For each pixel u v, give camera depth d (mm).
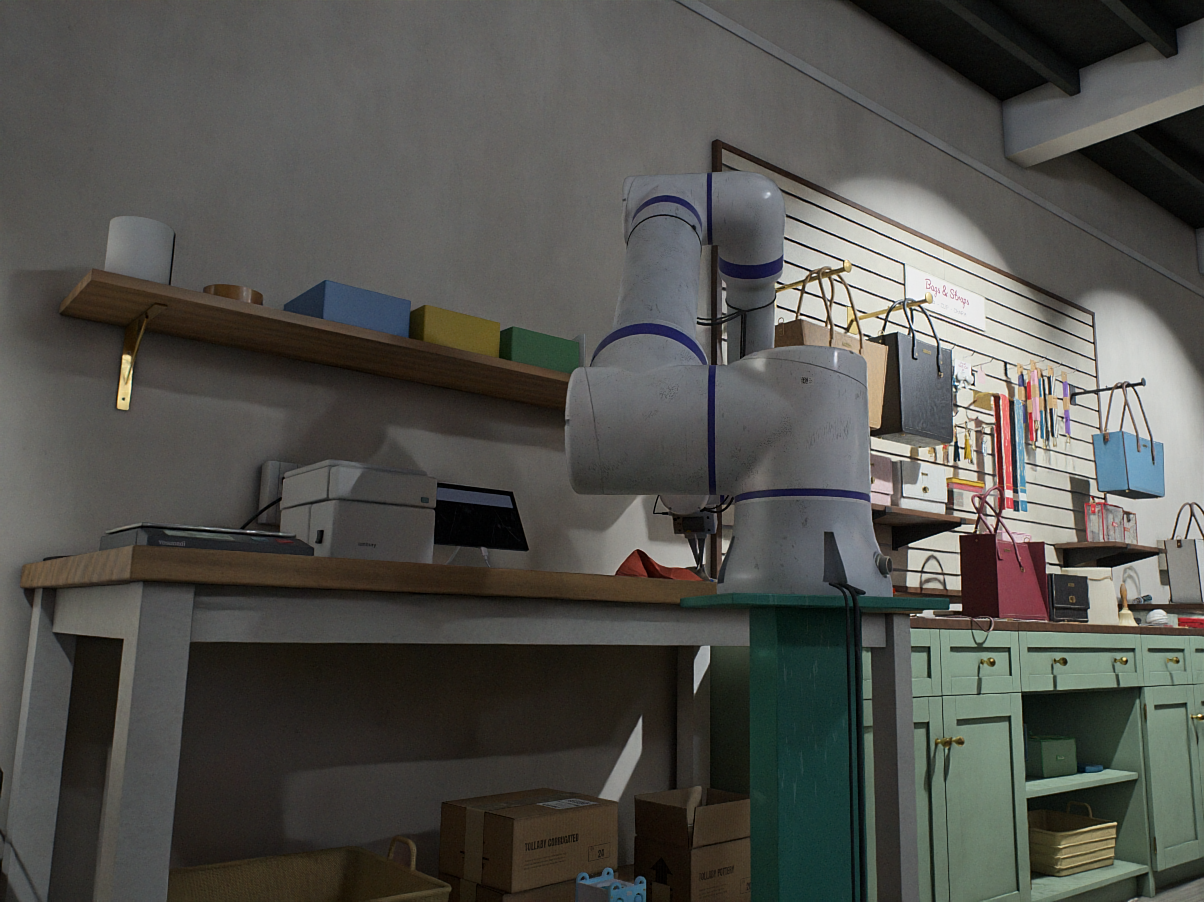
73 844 1662
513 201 2418
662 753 2506
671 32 2857
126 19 1883
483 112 2393
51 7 1800
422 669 2110
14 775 1584
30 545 1675
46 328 1731
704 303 2807
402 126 2243
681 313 1337
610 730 2410
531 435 2367
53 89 1786
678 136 2822
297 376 2012
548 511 2371
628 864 2395
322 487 1570
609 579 1564
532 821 1682
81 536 1726
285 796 1895
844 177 3317
